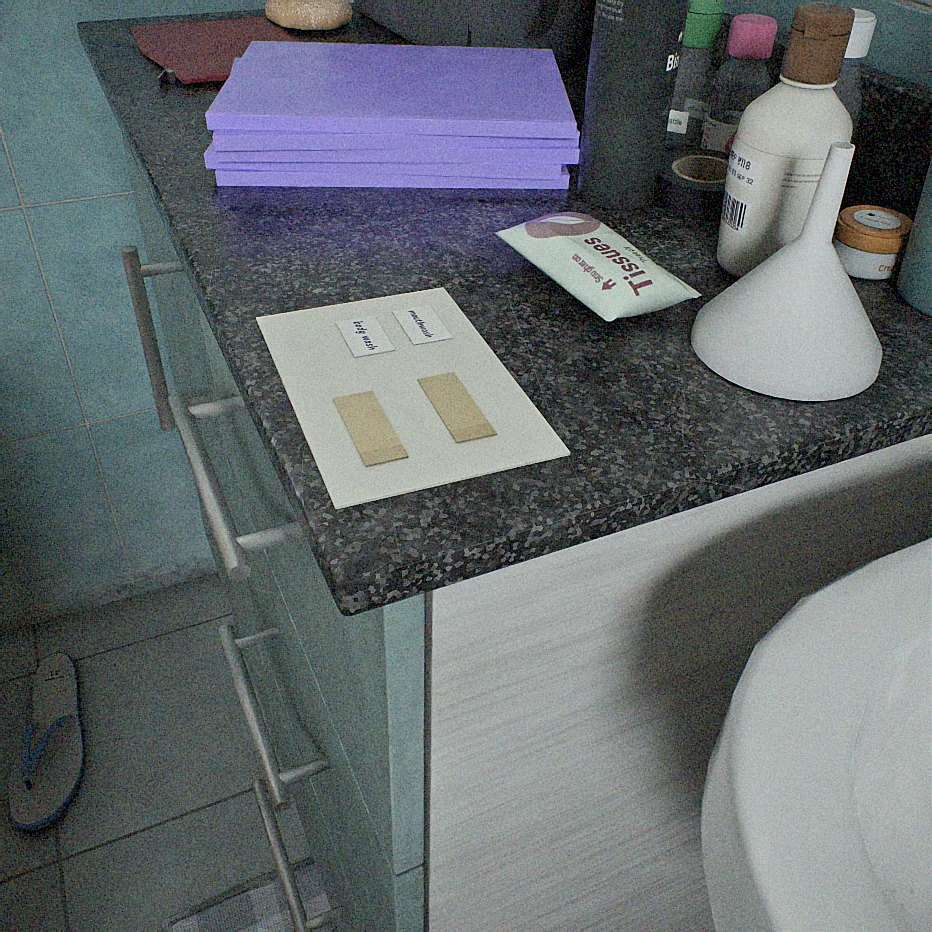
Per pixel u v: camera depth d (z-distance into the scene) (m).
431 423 0.382
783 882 0.234
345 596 0.316
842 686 0.284
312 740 0.684
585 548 0.375
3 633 1.321
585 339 0.443
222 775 1.153
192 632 1.333
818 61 0.426
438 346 0.430
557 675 0.426
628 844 0.589
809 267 0.399
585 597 0.397
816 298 0.399
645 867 0.628
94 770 1.153
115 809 1.112
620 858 0.598
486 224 0.543
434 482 0.352
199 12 0.951
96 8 0.910
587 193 0.569
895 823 0.356
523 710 0.432
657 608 0.428
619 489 0.354
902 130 0.558
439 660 0.378
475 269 0.497
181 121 0.669
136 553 1.340
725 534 0.415
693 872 0.677
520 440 0.375
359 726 0.466
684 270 0.504
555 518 0.341
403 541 0.328
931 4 0.539
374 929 0.616
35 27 0.898
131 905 1.023
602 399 0.403
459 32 0.754
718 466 0.368
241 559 0.460
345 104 0.569
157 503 1.302
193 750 1.180
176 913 1.017
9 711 1.218
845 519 0.454
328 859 0.797
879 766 0.332
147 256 1.035
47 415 1.149
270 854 1.074
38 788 1.105
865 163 0.589
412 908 0.514
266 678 0.939
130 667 1.280
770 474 0.383
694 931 0.770
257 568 0.749
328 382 0.404
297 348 0.425
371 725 0.433
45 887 1.035
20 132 0.947
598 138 0.545
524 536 0.337
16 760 1.145
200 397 0.771
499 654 0.395
